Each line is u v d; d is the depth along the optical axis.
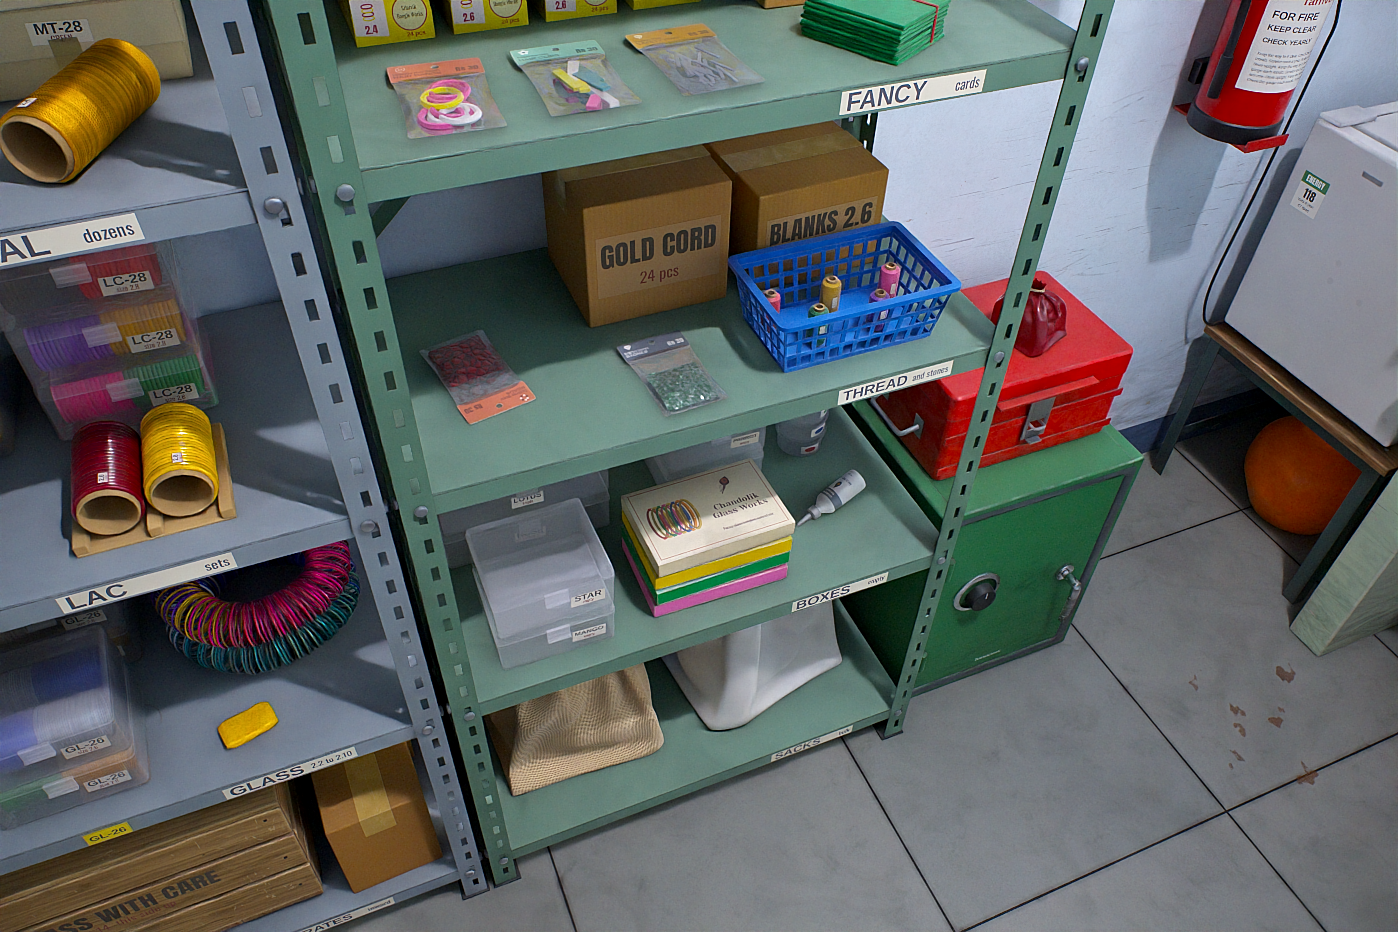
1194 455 2.679
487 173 0.945
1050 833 1.936
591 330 1.398
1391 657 2.241
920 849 1.908
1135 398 2.496
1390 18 1.972
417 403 1.285
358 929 1.781
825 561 1.671
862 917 1.817
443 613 1.311
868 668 2.068
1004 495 1.787
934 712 2.115
